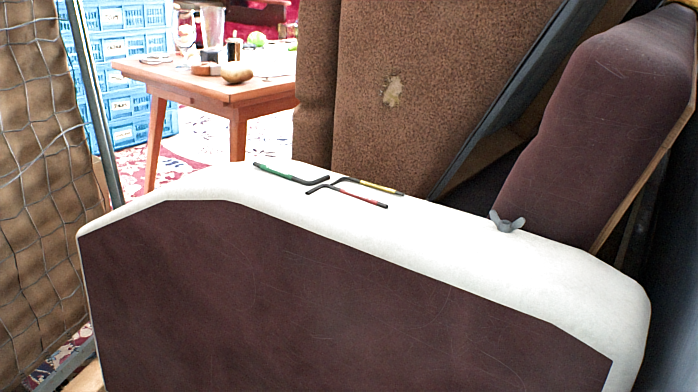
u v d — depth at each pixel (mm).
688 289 630
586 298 445
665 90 455
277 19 3524
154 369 869
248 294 659
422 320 520
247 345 697
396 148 940
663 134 477
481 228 539
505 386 490
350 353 593
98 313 922
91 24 2055
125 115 2305
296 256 590
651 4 1703
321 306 594
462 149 921
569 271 473
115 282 848
